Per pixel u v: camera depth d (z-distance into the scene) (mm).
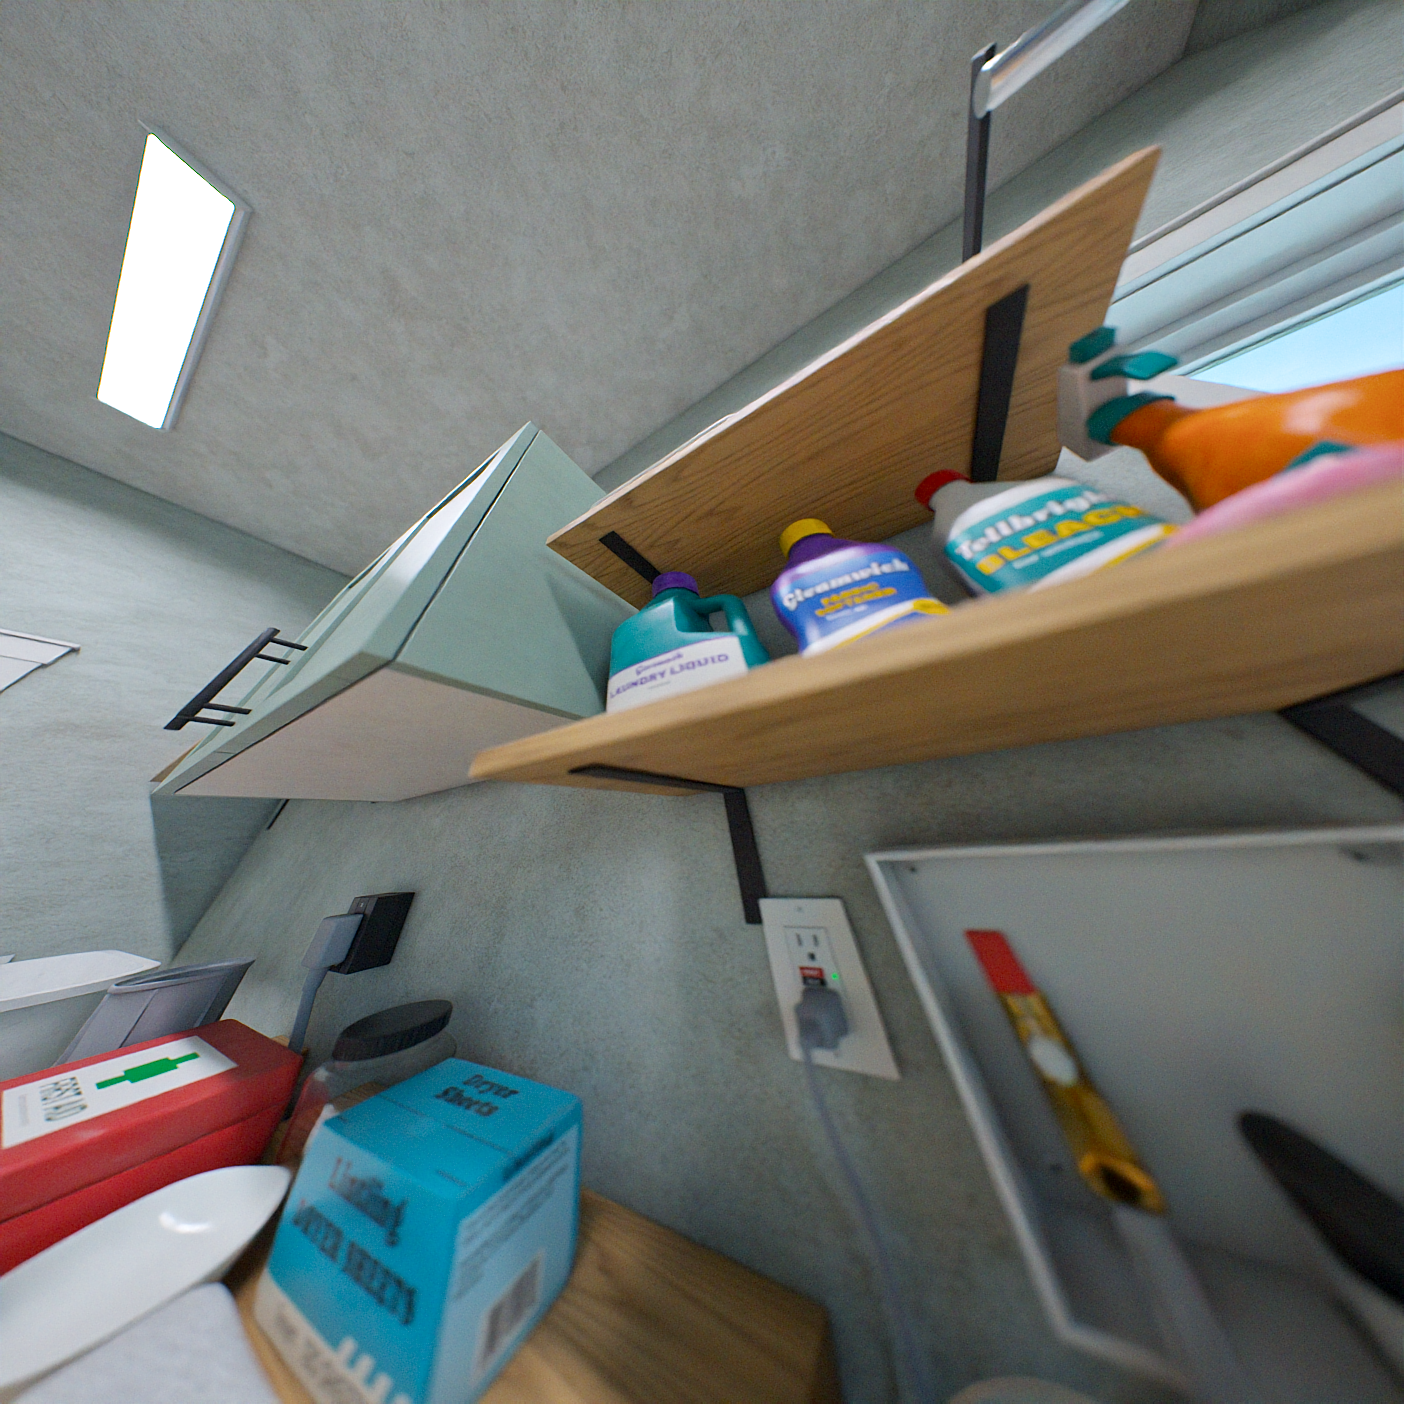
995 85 261
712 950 297
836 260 930
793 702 133
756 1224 209
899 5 646
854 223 875
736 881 316
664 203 827
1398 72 413
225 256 835
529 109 710
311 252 854
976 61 266
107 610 1145
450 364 1067
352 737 367
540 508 483
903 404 298
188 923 1009
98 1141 247
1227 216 409
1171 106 633
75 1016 506
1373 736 185
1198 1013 170
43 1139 248
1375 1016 149
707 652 272
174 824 1064
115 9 602
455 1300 165
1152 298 448
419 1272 170
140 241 795
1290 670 142
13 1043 464
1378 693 177
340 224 820
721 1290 191
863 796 300
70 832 932
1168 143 577
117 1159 248
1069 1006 190
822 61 688
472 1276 172
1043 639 100
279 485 1361
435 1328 158
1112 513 189
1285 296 438
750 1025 258
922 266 830
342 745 388
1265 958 169
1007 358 271
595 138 744
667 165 781
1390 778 176
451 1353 158
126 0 596
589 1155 267
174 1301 160
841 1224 194
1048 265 228
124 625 1159
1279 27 589
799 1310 181
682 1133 246
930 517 411
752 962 278
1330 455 141
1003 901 222
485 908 459
